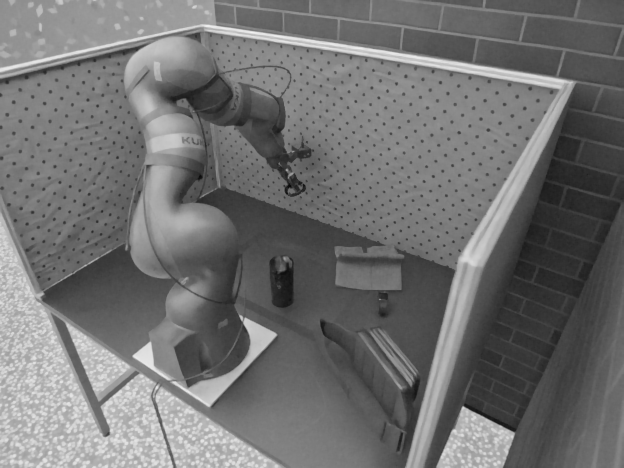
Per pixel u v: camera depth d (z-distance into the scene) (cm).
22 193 129.9
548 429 94.7
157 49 102.9
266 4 163.9
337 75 147.3
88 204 150.1
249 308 140.6
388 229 165.6
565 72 120.3
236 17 174.3
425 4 132.9
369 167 157.4
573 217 136.7
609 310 78.2
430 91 133.2
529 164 71.3
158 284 149.1
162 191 100.2
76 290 145.9
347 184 166.1
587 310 109.8
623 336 59.3
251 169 189.6
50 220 140.1
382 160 153.3
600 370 65.6
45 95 126.7
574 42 116.0
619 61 112.2
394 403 105.1
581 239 138.3
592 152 125.5
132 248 100.0
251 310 139.8
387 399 107.7
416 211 155.5
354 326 135.0
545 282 151.7
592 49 114.4
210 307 109.5
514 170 69.4
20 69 117.4
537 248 147.9
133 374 188.7
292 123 166.6
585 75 118.0
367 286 149.6
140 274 153.2
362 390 116.3
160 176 100.8
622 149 120.8
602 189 128.4
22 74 119.6
